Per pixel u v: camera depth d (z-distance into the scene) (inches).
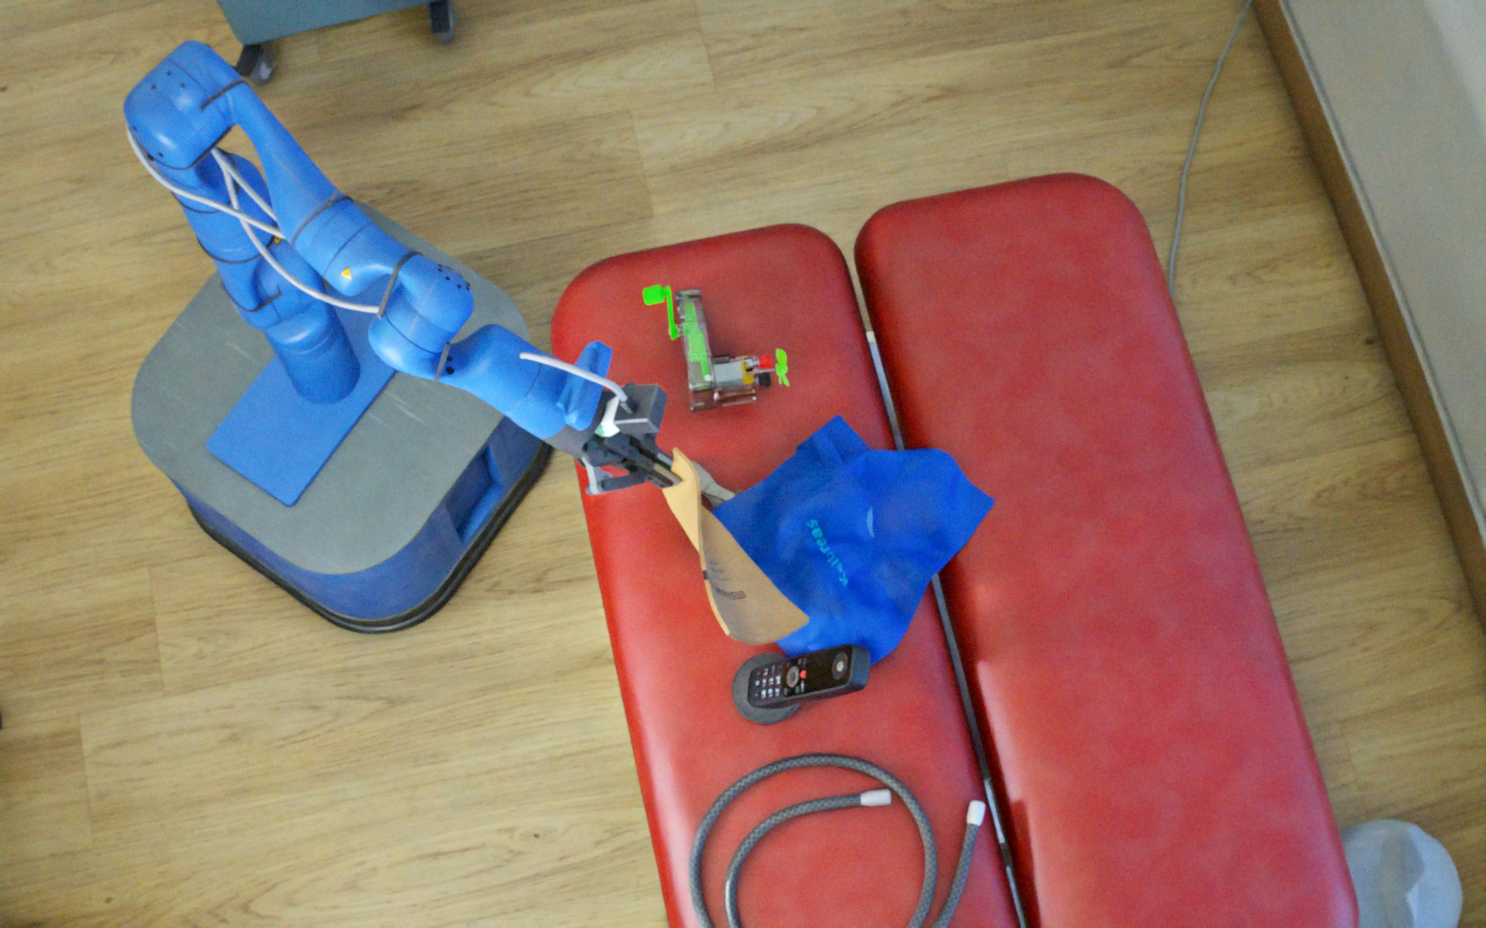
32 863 92.74
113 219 106.05
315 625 97.58
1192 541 73.08
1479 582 97.44
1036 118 109.07
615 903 92.69
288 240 62.74
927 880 67.85
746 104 109.09
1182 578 72.49
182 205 67.56
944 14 111.59
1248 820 69.14
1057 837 69.02
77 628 97.28
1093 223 78.09
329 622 97.65
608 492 73.83
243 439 88.30
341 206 62.29
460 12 111.24
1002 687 71.25
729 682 70.82
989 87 109.78
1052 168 107.87
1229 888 68.25
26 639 97.01
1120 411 74.96
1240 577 72.73
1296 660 97.54
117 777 94.47
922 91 109.59
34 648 96.84
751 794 69.30
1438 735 96.11
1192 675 71.08
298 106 108.81
